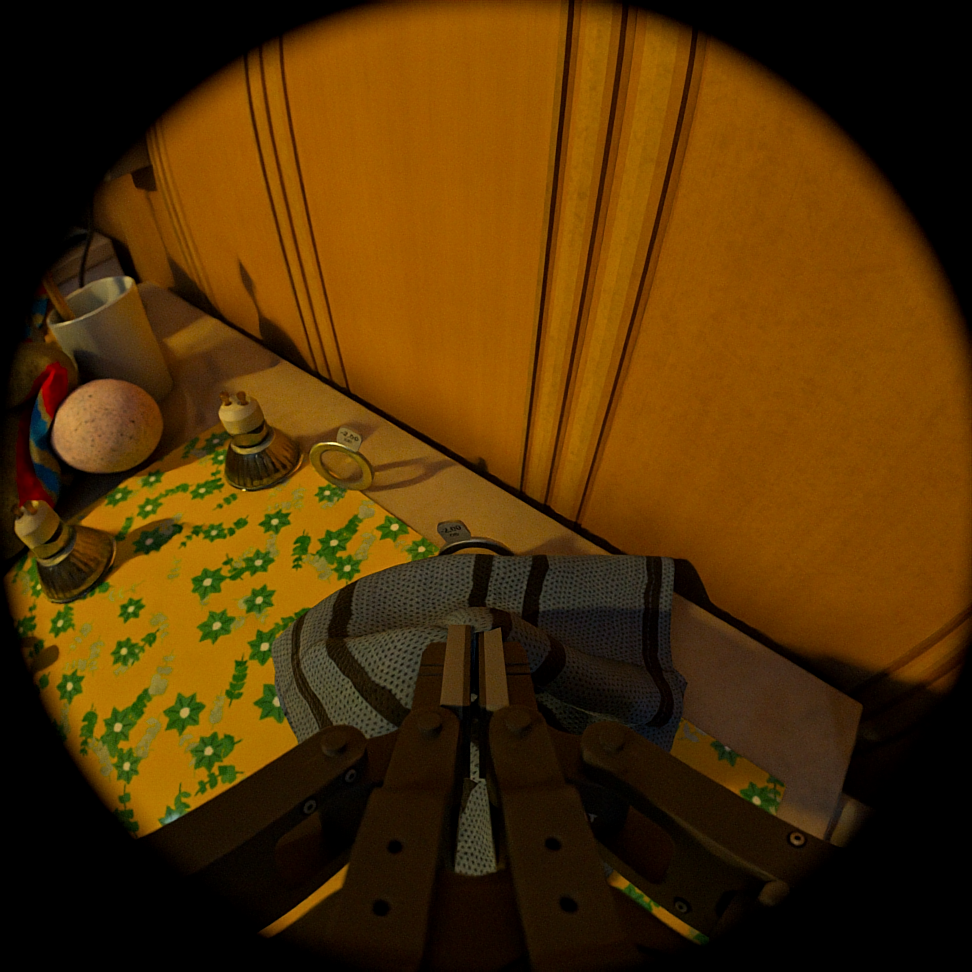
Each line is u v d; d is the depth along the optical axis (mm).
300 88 192
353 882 50
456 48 139
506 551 196
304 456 276
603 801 78
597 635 192
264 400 316
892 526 146
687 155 122
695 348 159
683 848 65
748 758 168
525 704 100
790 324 133
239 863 58
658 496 213
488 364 232
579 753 86
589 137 135
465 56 140
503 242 182
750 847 58
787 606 200
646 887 71
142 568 216
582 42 117
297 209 252
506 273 191
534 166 153
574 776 80
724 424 169
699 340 156
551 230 168
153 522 237
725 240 130
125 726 164
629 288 161
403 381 292
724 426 169
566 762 83
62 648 182
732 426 167
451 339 238
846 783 245
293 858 73
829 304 122
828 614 187
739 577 210
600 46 114
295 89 194
